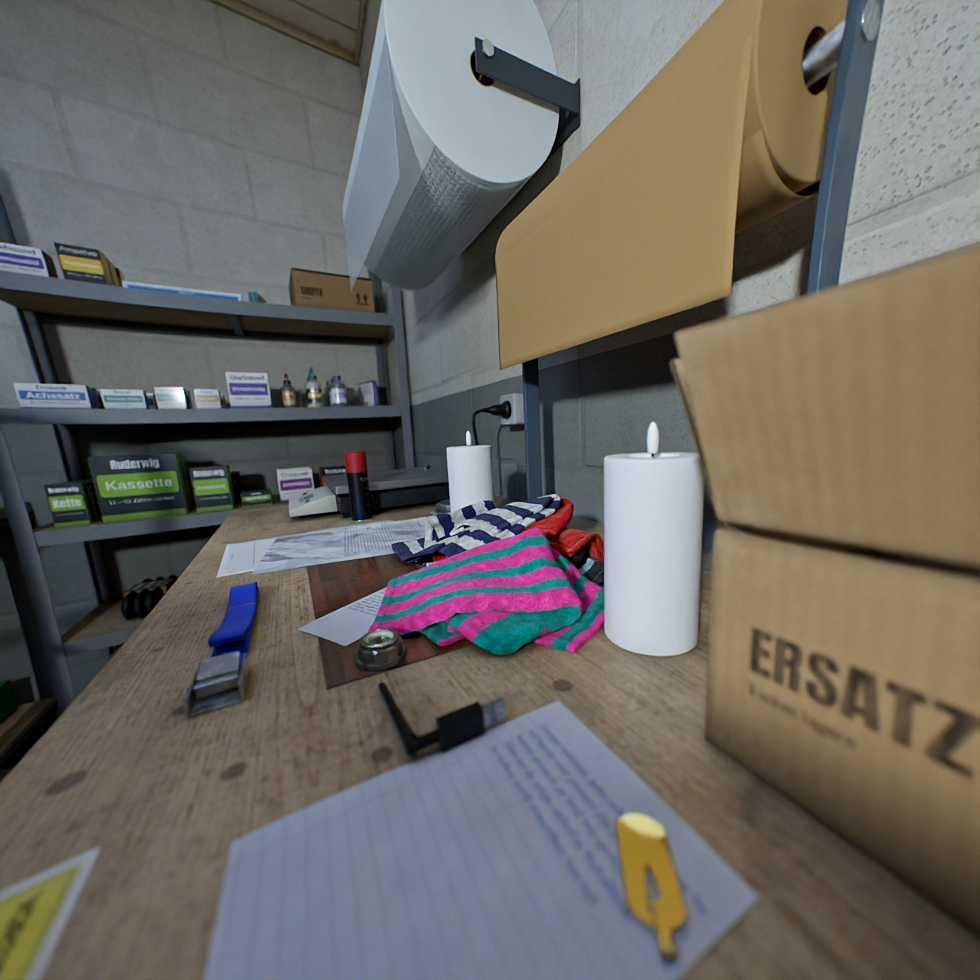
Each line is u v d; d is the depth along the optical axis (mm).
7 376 1436
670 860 162
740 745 205
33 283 1167
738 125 303
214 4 1573
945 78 336
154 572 1683
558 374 809
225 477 1466
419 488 968
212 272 1645
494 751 223
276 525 858
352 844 176
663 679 280
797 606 173
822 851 168
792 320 133
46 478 1506
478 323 1090
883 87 364
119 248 1518
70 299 1319
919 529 135
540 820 182
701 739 225
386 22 537
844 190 316
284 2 1594
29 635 1500
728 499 189
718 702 212
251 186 1672
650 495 288
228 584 510
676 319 558
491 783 203
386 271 981
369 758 223
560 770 208
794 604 174
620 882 157
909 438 125
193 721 261
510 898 154
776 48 300
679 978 133
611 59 607
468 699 269
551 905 151
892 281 112
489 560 410
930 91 343
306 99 1724
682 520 289
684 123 338
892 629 147
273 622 396
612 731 234
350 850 174
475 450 641
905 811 153
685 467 283
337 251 1843
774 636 183
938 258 104
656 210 369
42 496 1508
